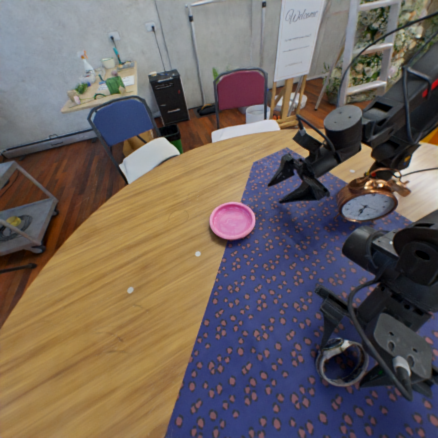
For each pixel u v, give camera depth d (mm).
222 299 403
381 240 257
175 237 522
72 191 1968
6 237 1423
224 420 288
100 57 2341
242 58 2750
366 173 585
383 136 381
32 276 1351
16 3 1890
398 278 242
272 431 275
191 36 2419
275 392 301
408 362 181
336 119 363
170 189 657
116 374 340
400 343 192
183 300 410
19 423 312
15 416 318
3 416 319
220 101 1426
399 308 234
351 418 275
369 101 2483
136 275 461
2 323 1157
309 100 2727
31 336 396
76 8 2018
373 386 264
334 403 286
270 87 3160
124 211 610
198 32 2411
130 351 360
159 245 510
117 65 2377
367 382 268
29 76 2283
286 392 300
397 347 189
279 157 707
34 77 2302
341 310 280
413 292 227
